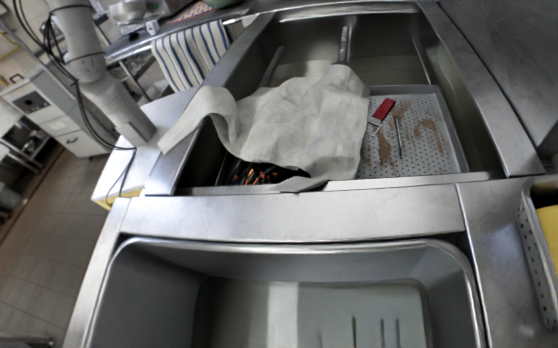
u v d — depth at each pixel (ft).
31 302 2.044
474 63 1.358
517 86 1.060
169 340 0.798
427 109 1.650
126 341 0.565
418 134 1.510
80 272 2.662
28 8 2.044
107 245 0.648
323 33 2.257
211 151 1.507
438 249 0.724
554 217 0.636
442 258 0.771
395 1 2.116
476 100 1.140
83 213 3.439
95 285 0.543
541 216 0.643
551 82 0.809
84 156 4.177
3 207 3.198
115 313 0.559
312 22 2.138
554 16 0.704
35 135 4.013
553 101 0.816
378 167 1.362
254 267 0.889
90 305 0.494
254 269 0.927
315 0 2.155
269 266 0.863
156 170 0.886
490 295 0.625
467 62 1.361
